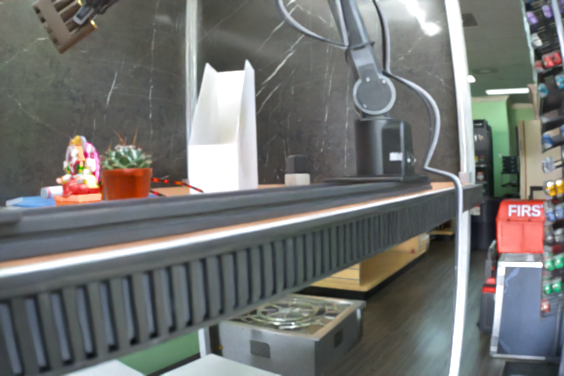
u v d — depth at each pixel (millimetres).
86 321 174
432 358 1872
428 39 1033
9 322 143
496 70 7280
